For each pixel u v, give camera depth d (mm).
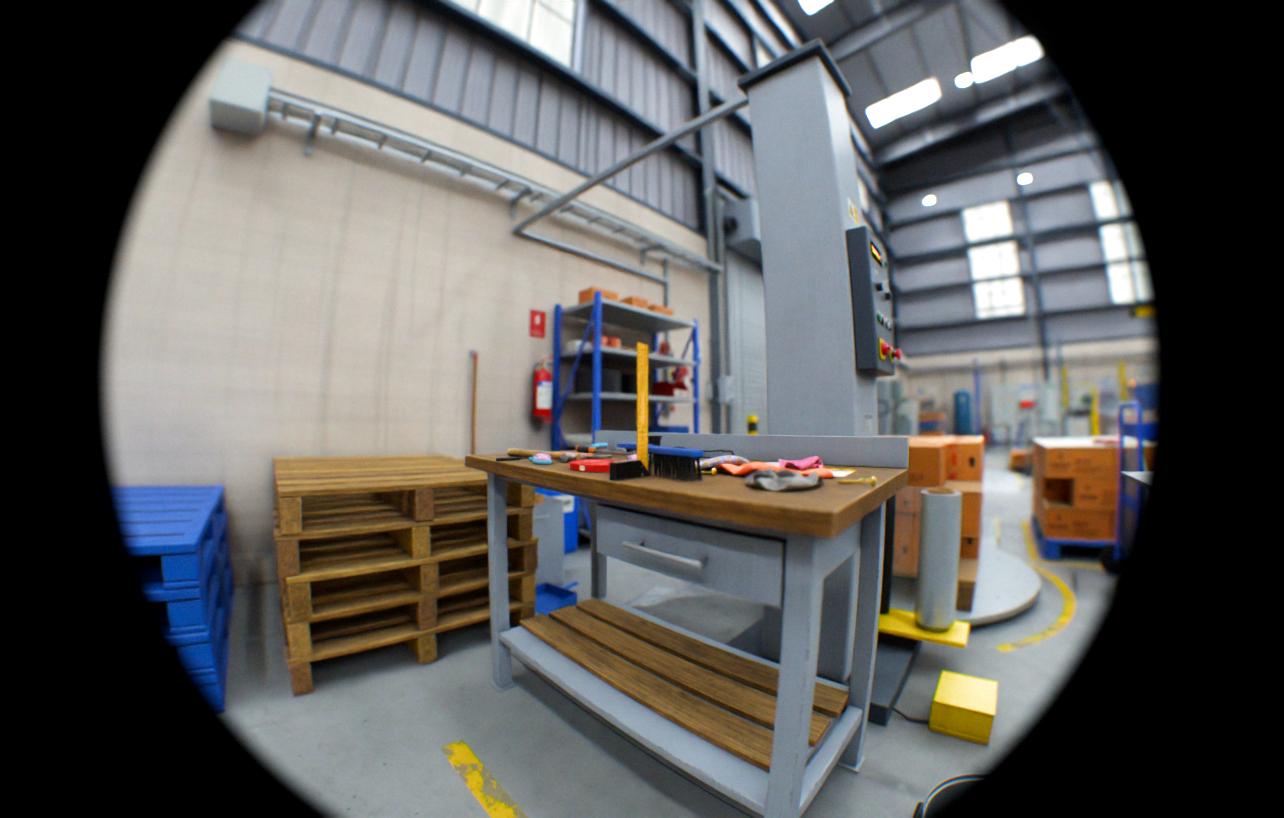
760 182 1537
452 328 2828
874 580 931
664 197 4913
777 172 1486
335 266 2288
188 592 910
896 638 1428
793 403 1409
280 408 2050
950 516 1305
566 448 3242
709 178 5296
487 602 1961
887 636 1454
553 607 2007
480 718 1136
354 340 2364
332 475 1525
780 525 601
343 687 1184
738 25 7037
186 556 924
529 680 1371
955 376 13373
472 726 1093
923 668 1299
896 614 1475
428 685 1278
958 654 1344
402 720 1075
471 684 1315
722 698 949
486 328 3014
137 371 1540
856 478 839
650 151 2176
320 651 1172
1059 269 10966
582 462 1070
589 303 3179
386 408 2485
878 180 14259
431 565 1471
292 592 1123
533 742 1048
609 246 3941
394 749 945
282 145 2040
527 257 3290
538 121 3653
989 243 12644
